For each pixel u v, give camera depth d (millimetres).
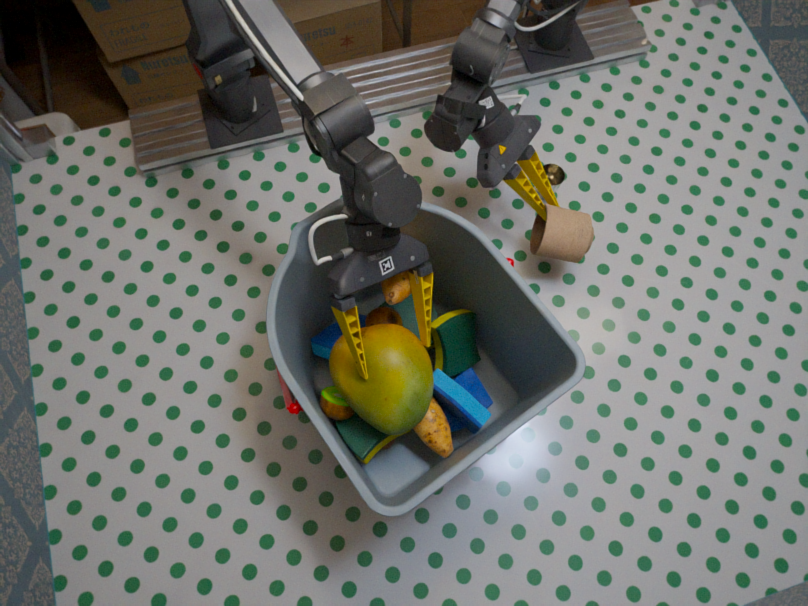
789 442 953
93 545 871
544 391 794
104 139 1105
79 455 913
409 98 1108
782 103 1181
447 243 829
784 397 978
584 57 1146
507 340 872
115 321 987
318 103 628
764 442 952
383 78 1125
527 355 841
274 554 874
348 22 1925
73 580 854
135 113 1078
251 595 855
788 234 1081
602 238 1067
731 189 1110
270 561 871
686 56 1214
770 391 981
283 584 861
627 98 1173
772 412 969
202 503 895
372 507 651
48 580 840
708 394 976
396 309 942
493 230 1065
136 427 930
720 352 1001
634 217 1083
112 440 922
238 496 900
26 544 814
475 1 2303
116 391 948
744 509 916
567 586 872
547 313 733
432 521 897
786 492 927
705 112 1168
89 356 966
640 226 1077
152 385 953
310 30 1902
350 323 755
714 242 1071
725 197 1104
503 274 763
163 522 884
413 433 936
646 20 1243
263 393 954
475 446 717
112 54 1753
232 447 924
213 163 1095
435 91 1115
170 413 939
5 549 767
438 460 922
